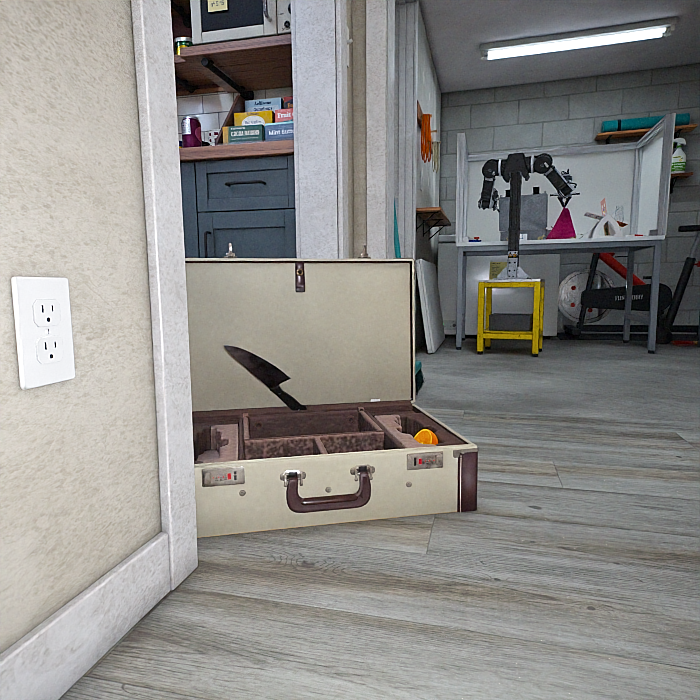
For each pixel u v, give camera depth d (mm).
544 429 1650
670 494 1146
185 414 813
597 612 739
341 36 1602
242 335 1329
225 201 1823
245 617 731
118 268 688
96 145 648
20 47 546
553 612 739
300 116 1650
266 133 1906
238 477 959
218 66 2092
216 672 631
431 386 2356
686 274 4227
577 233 4019
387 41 1771
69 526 619
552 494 1144
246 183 1761
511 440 1536
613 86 4520
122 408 701
